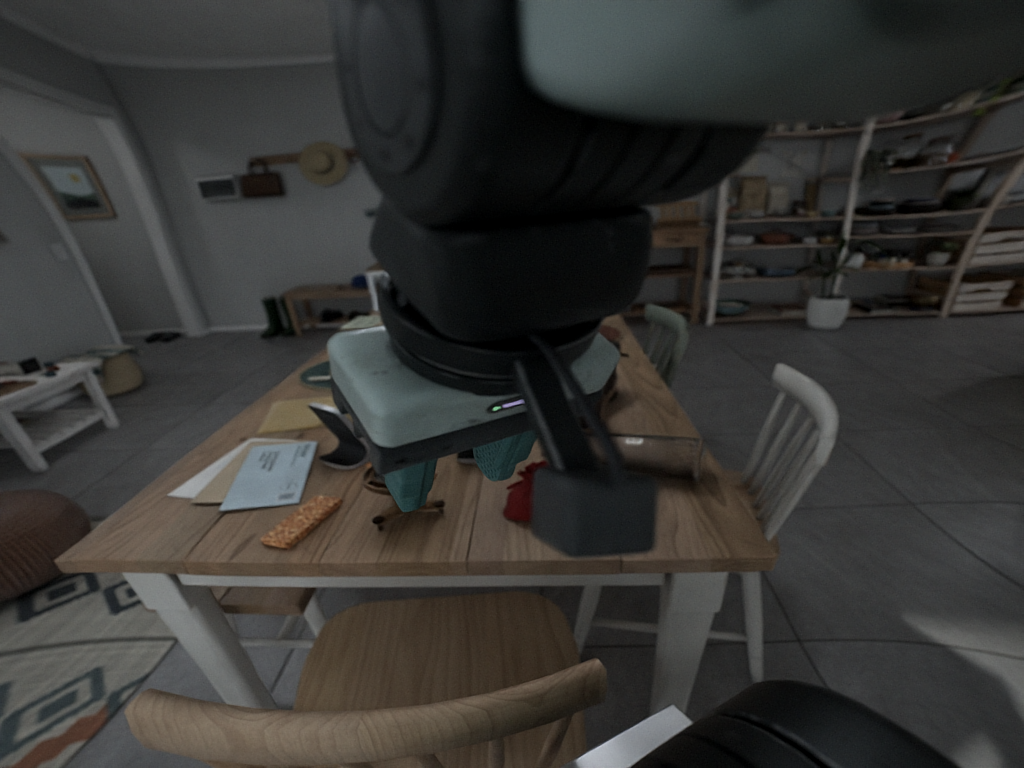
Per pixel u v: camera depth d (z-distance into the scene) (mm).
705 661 1227
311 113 3835
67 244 3311
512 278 130
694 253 4248
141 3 3002
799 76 53
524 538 698
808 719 167
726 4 50
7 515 1537
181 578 776
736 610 1373
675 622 767
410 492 247
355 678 799
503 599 946
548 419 144
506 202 104
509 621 896
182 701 441
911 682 1154
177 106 3847
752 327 3916
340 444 957
